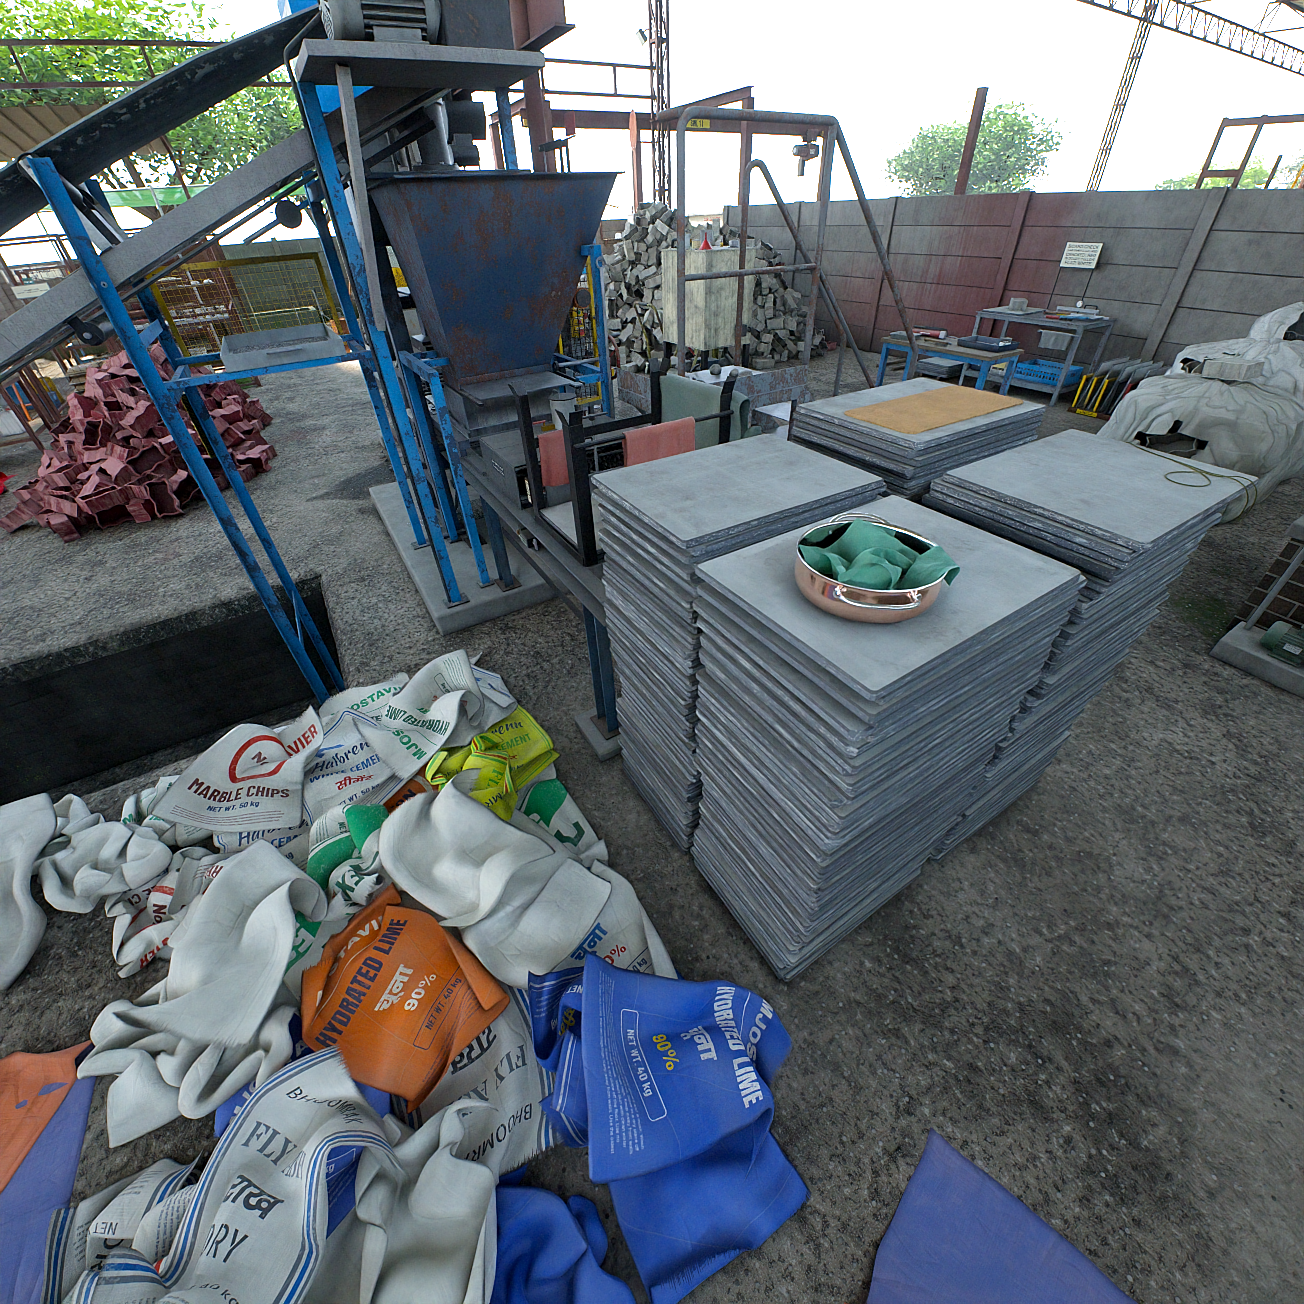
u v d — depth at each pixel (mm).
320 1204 1007
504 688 2557
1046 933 1632
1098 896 1711
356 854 1787
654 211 8174
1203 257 4945
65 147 1638
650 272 7840
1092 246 5538
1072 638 1168
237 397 5968
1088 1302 1050
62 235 6336
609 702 2179
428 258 2270
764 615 952
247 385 8054
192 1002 1315
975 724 1123
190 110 1807
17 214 1721
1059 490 1221
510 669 2708
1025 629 971
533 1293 1089
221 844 1909
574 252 2554
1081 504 1162
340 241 1954
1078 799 1996
